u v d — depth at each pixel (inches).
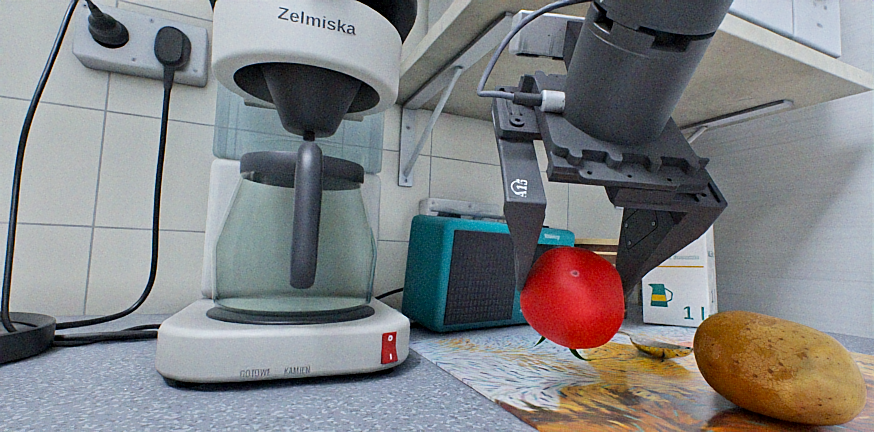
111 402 10.03
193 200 23.40
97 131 21.78
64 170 21.14
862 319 25.54
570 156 8.16
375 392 11.43
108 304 21.58
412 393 11.47
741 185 32.41
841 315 26.45
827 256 27.30
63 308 20.83
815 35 21.80
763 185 31.01
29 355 13.30
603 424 9.55
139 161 22.46
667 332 22.00
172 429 8.71
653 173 8.38
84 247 21.30
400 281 28.13
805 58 20.61
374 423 9.40
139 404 9.97
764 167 31.04
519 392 11.54
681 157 8.49
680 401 11.31
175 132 23.22
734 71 21.81
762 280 30.63
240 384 11.66
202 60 22.51
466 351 16.07
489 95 8.85
